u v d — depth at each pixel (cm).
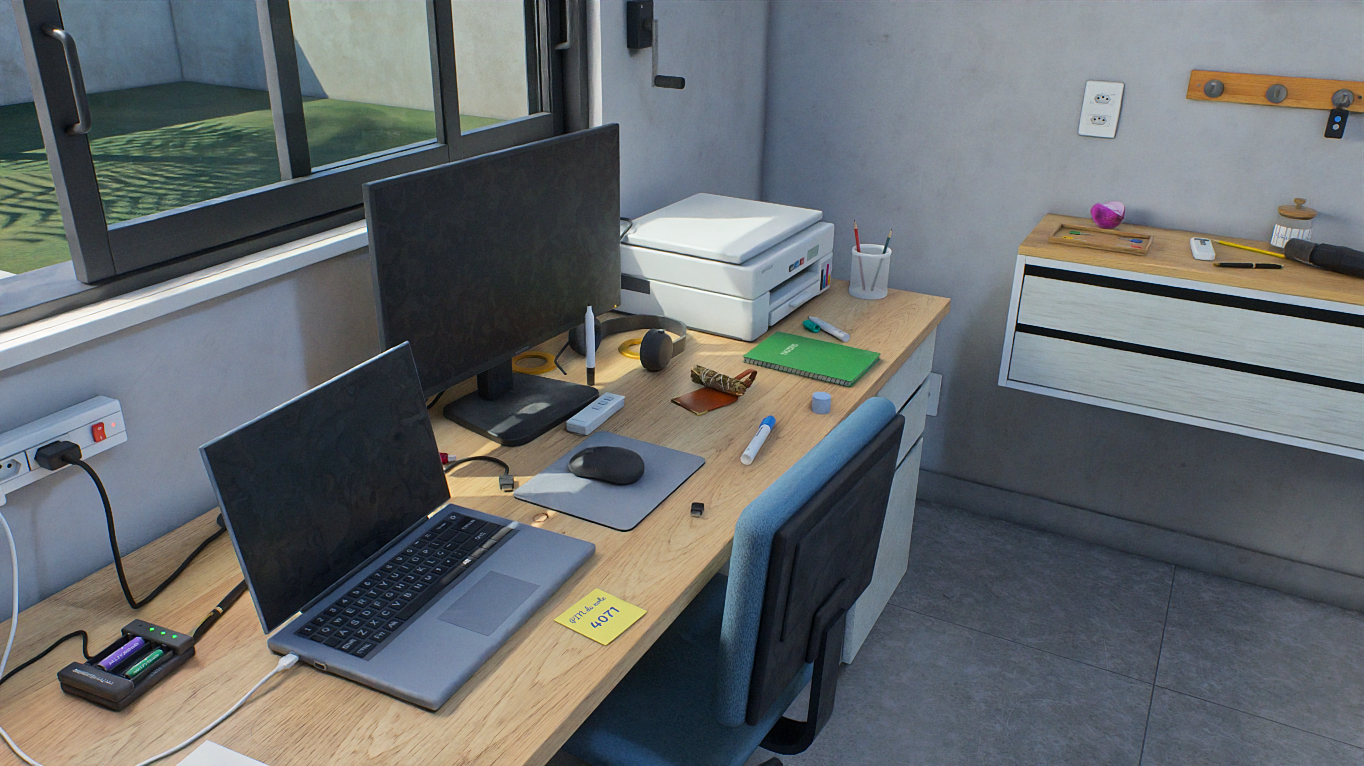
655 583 124.6
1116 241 225.2
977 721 210.9
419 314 142.0
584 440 157.5
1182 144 230.2
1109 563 263.9
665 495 142.9
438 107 170.7
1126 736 207.6
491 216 149.8
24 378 114.0
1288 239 217.5
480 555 126.2
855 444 132.6
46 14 112.0
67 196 118.3
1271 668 227.4
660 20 217.4
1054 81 238.0
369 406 124.3
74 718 102.3
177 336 130.0
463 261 147.0
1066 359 226.9
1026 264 225.6
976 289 264.1
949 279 266.5
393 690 104.9
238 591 120.5
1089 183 242.3
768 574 117.6
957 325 269.9
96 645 112.5
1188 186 232.6
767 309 197.9
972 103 248.3
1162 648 233.1
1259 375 209.8
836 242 277.6
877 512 143.1
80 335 116.3
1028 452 273.0
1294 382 206.9
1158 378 219.1
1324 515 243.8
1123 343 223.9
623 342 193.7
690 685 148.9
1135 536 266.1
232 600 119.3
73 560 123.7
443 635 112.4
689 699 146.2
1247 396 212.0
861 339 198.5
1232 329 208.9
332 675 108.6
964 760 201.0
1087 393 227.4
